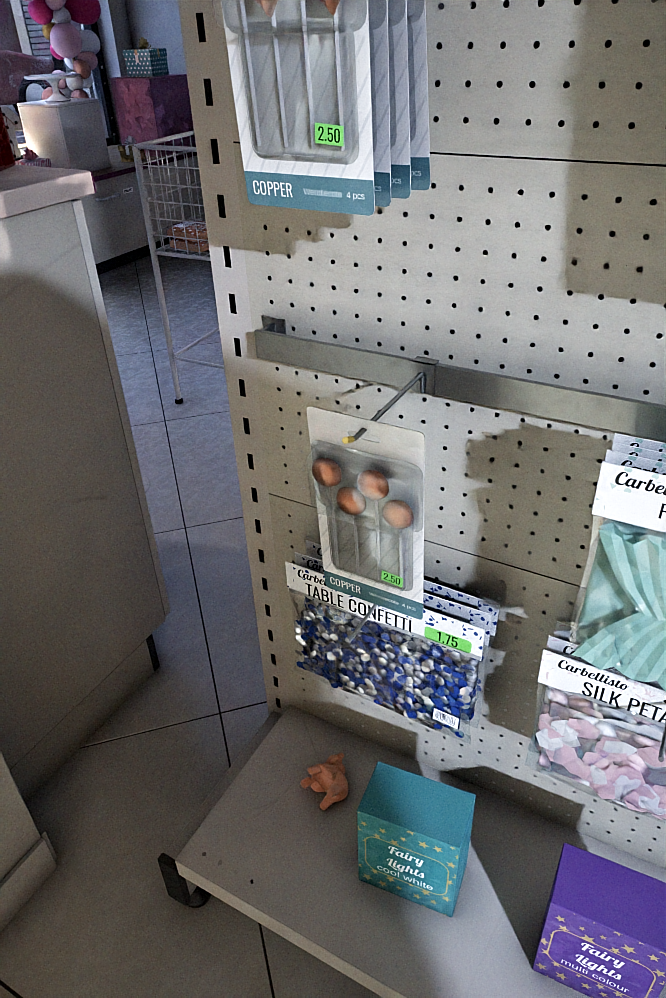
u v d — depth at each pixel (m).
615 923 0.697
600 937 0.708
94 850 1.105
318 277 0.700
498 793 0.973
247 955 0.975
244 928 1.004
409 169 0.510
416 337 0.680
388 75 0.458
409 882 0.842
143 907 1.032
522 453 0.688
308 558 0.833
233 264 0.742
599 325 0.591
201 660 1.425
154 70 3.649
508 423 0.679
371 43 0.452
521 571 0.761
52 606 1.118
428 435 0.731
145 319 3.058
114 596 1.242
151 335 2.897
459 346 0.663
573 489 0.680
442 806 0.805
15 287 0.919
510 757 0.923
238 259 0.735
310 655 0.886
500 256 0.602
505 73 0.532
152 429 2.233
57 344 1.001
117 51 3.925
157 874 1.071
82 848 1.109
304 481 0.852
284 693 1.108
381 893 0.873
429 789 0.823
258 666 1.408
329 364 0.705
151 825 1.137
